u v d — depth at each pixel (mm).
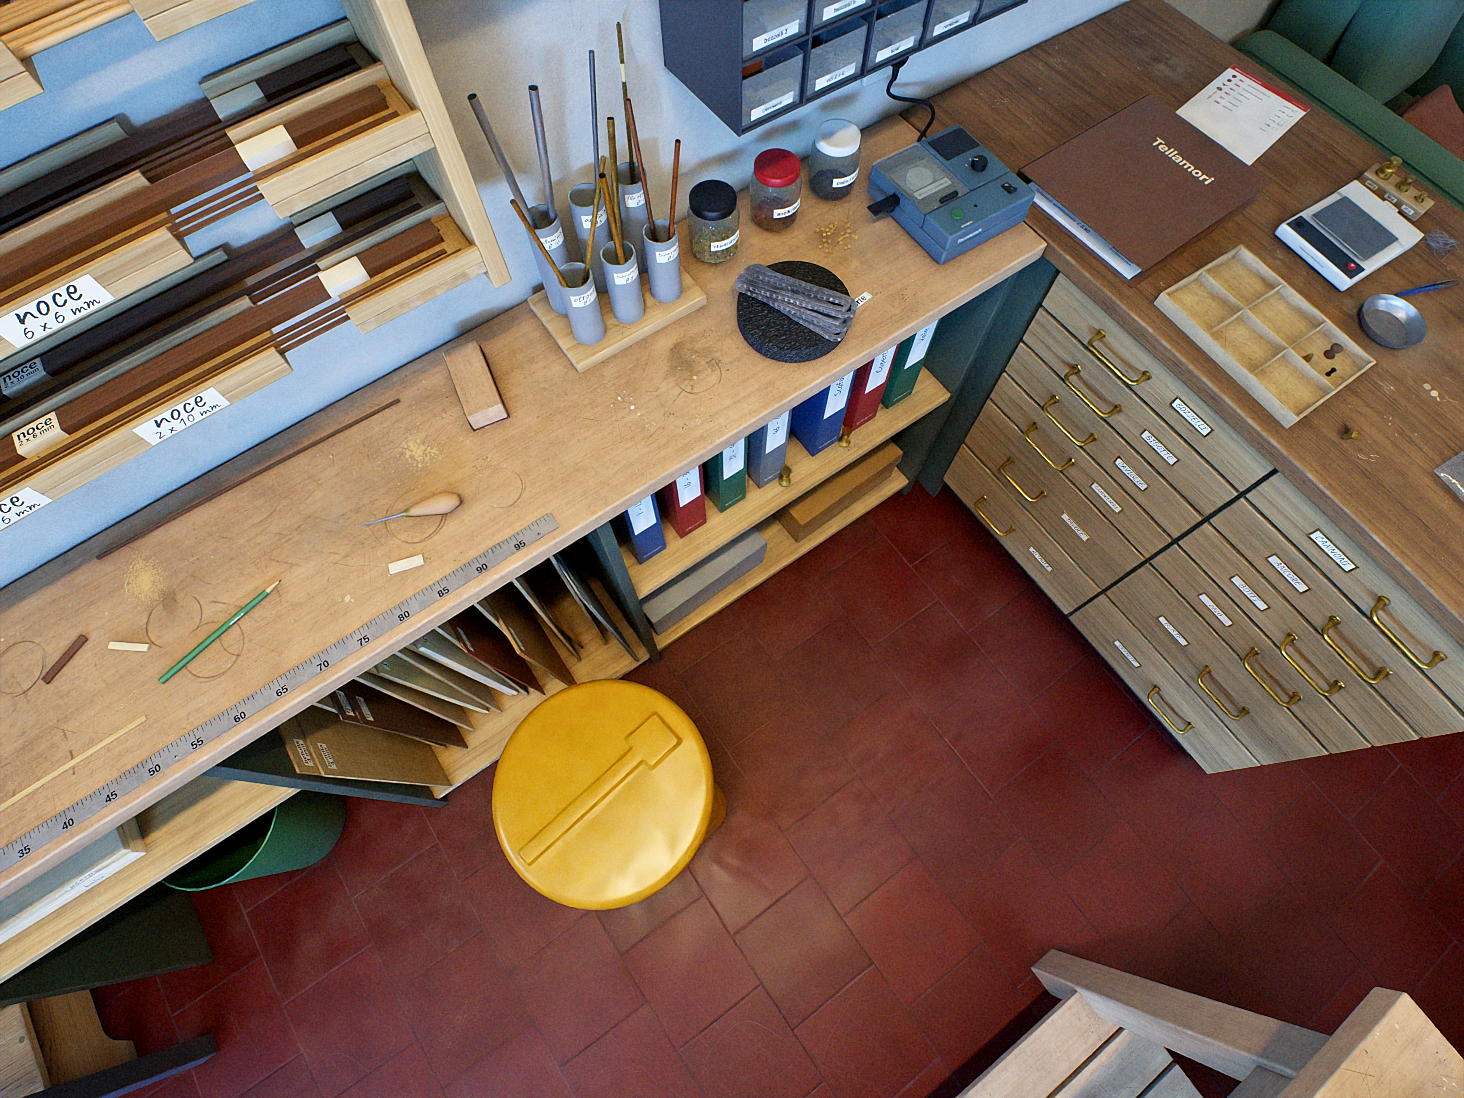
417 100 536
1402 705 944
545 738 1165
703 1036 1341
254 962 1383
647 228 871
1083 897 1431
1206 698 1287
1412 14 1405
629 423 899
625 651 1555
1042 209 1037
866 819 1490
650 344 946
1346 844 1463
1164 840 1471
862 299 973
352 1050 1328
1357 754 1534
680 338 949
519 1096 1302
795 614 1660
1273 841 1468
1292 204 1050
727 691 1592
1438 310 975
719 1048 1333
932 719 1568
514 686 1427
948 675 1605
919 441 1574
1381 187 1048
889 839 1475
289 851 1291
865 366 1166
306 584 818
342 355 868
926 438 1543
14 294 500
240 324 651
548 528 844
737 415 904
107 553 830
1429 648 868
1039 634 1641
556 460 880
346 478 871
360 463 879
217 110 565
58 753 744
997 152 1085
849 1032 1343
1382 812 1487
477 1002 1361
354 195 712
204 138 553
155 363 634
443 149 579
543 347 944
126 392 623
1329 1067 644
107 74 527
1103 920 1414
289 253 691
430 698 1312
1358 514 852
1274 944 1393
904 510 1760
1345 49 1505
